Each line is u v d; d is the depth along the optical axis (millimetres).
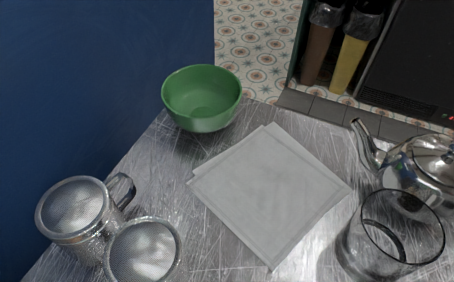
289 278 339
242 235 367
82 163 575
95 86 533
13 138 425
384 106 1765
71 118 509
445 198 321
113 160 663
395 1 1413
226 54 2107
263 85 1908
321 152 453
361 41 1550
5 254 486
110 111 595
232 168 429
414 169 336
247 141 461
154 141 460
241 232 370
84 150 567
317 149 456
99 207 295
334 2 1752
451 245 367
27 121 436
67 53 456
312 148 457
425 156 336
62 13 425
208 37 871
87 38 480
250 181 416
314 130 480
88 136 563
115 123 623
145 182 414
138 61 618
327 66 2044
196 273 341
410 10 1334
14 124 419
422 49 1429
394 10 1409
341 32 2119
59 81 461
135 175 421
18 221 486
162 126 479
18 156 443
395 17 1430
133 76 621
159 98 746
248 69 2006
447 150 335
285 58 2091
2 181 434
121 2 518
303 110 1774
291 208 391
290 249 358
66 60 459
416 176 333
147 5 582
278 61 2068
